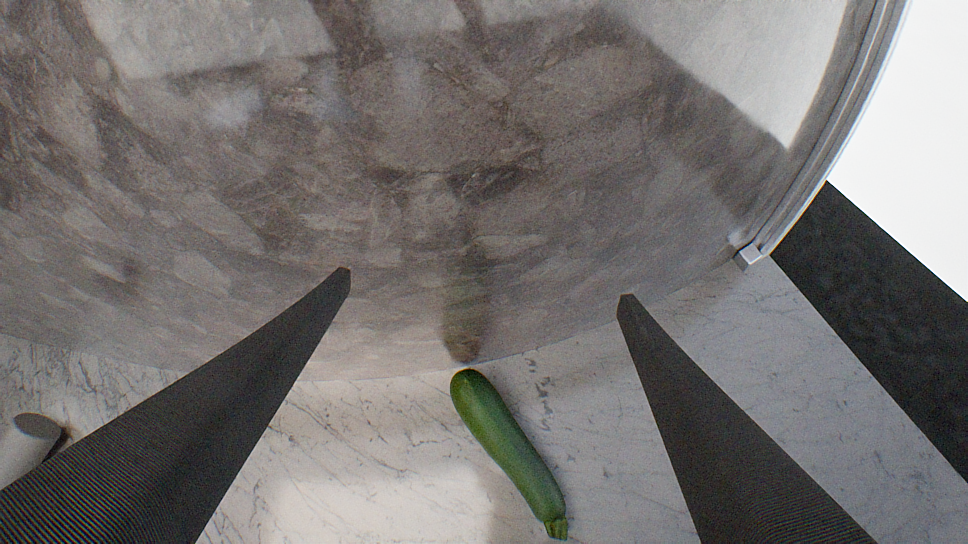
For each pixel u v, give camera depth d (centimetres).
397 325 20.6
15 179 10.0
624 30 13.4
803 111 21.7
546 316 25.2
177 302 16.2
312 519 12.3
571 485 15.2
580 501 13.7
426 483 16.5
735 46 15.6
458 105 13.1
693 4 13.7
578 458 17.6
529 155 14.9
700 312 29.6
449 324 21.9
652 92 15.2
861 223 73.2
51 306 15.3
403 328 21.1
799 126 22.7
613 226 19.7
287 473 15.9
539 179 15.8
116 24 9.2
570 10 12.5
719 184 21.7
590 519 12.1
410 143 13.3
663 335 5.5
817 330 20.9
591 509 12.9
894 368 31.4
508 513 13.6
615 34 13.3
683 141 17.6
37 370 16.0
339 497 14.5
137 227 12.7
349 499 14.5
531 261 19.3
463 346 25.3
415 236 15.9
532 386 26.1
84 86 9.6
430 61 12.1
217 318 17.5
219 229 13.6
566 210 17.5
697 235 25.4
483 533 12.1
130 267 14.0
